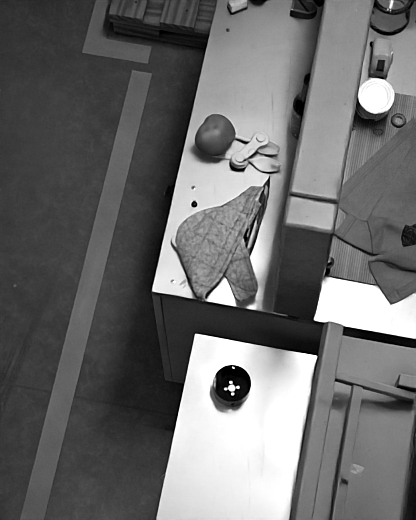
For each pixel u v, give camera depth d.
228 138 2.628
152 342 3.345
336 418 2.399
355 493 2.346
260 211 2.570
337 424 2.394
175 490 2.394
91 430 3.258
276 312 2.540
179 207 2.638
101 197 3.502
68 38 3.693
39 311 3.380
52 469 3.220
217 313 2.618
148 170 3.533
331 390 2.323
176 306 2.628
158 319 2.736
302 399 2.458
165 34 3.671
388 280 2.568
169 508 2.381
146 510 3.180
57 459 3.230
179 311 2.655
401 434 2.386
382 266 2.572
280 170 2.668
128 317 3.372
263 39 2.788
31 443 3.246
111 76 3.645
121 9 3.561
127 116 3.596
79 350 3.338
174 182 3.518
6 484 3.207
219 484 2.398
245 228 2.551
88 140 3.569
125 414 3.273
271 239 2.610
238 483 2.398
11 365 3.324
